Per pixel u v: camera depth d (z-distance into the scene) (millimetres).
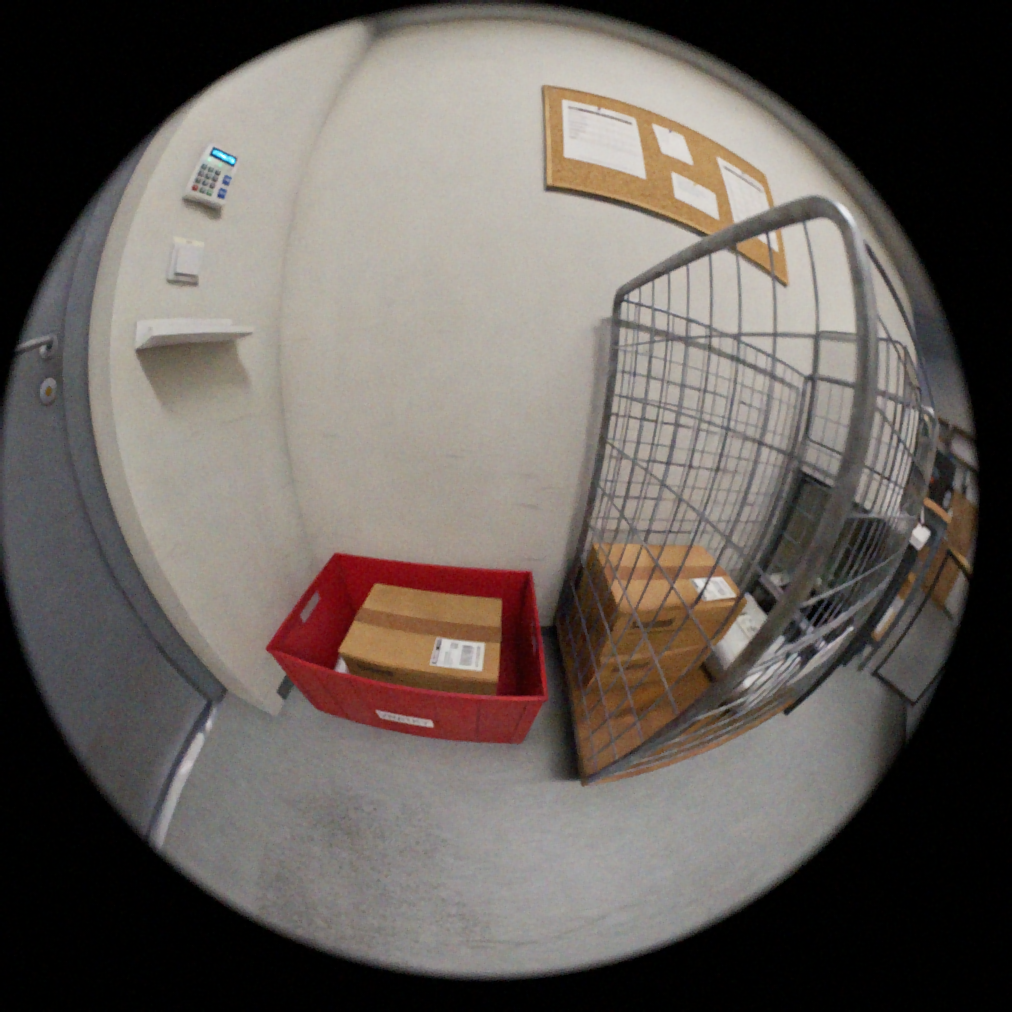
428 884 155
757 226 92
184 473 326
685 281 446
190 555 337
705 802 251
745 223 102
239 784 239
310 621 604
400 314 527
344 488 702
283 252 429
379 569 777
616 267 458
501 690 698
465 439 639
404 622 624
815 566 100
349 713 522
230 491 458
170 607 319
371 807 331
